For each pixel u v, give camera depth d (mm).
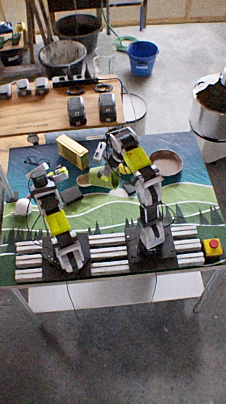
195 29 3871
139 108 2551
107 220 1609
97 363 1962
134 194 1682
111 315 2116
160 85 3305
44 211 1179
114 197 1678
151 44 3324
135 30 3899
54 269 1436
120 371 1930
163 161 1780
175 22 3949
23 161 1836
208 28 3878
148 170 1177
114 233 1569
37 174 1212
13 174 1790
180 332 2034
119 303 1924
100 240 1508
